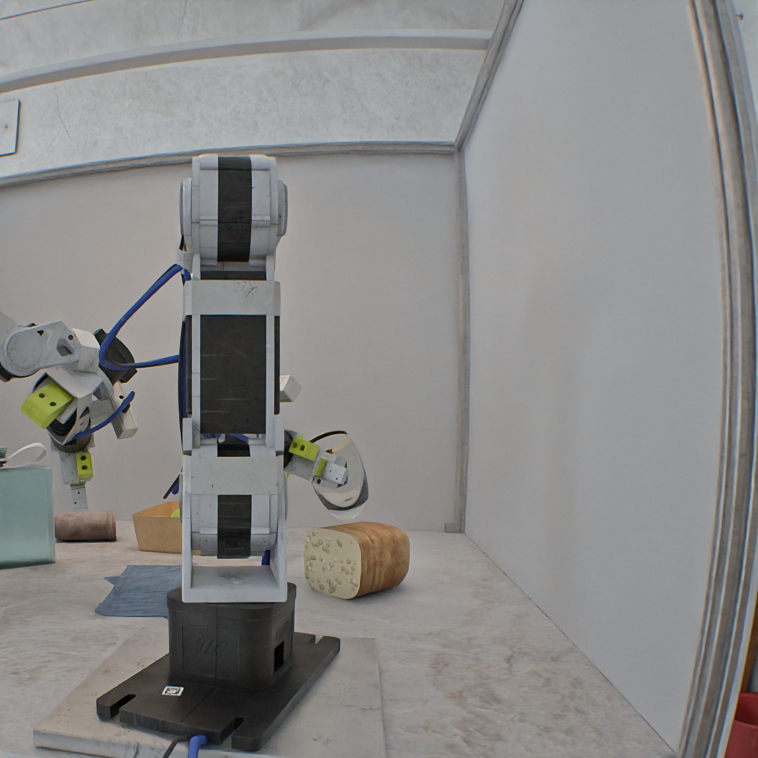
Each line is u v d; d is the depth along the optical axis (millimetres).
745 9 1257
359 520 1312
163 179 1290
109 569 948
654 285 419
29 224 1360
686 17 300
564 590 639
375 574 780
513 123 773
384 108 1931
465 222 1170
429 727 443
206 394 480
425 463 1271
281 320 1287
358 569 764
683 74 323
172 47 856
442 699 490
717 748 314
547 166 651
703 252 341
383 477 1291
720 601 306
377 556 779
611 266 500
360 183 1216
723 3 252
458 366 1232
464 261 1186
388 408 1270
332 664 534
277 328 477
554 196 639
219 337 475
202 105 2037
